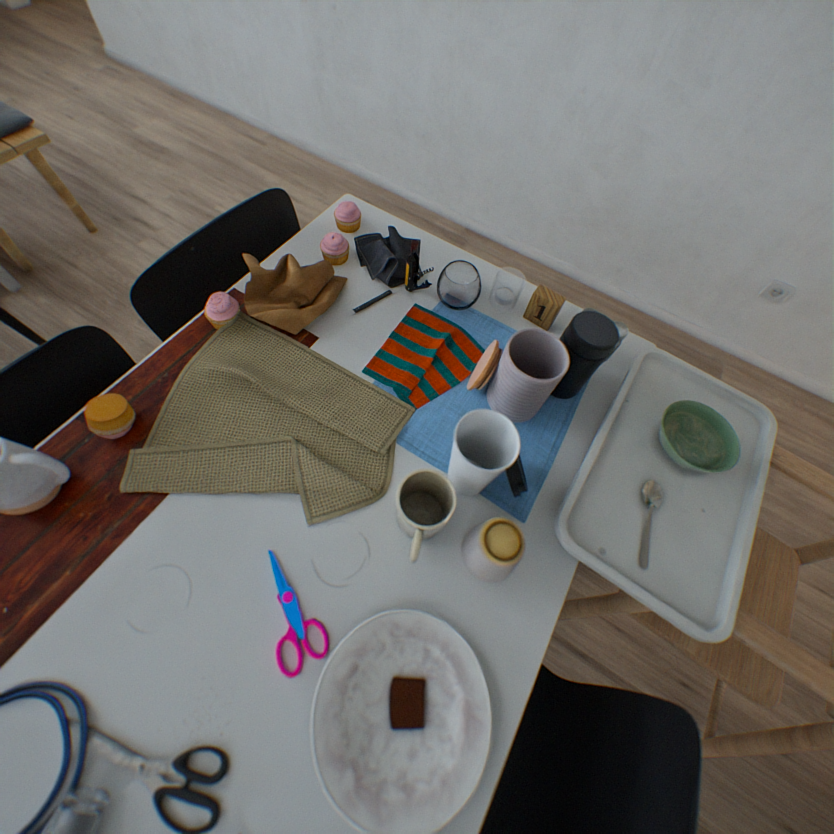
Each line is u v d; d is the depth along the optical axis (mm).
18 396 673
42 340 1468
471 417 595
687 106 1371
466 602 599
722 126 1360
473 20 1518
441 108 1808
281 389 729
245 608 571
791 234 1466
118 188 2079
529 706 775
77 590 564
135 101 2477
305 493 647
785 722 1192
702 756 910
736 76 1261
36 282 1742
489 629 584
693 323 1888
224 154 2296
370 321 843
